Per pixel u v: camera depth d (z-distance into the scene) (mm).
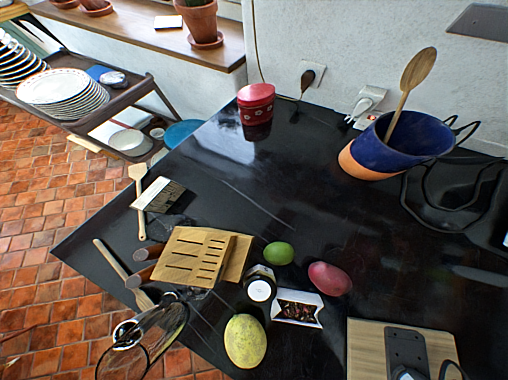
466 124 451
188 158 502
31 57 678
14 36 1094
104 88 749
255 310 349
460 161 251
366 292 359
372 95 444
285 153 505
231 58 527
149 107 1170
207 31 503
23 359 961
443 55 345
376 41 367
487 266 377
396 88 438
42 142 1594
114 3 687
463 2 277
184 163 495
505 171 472
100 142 725
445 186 456
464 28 294
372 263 382
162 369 937
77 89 603
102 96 673
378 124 401
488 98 380
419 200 441
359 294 358
